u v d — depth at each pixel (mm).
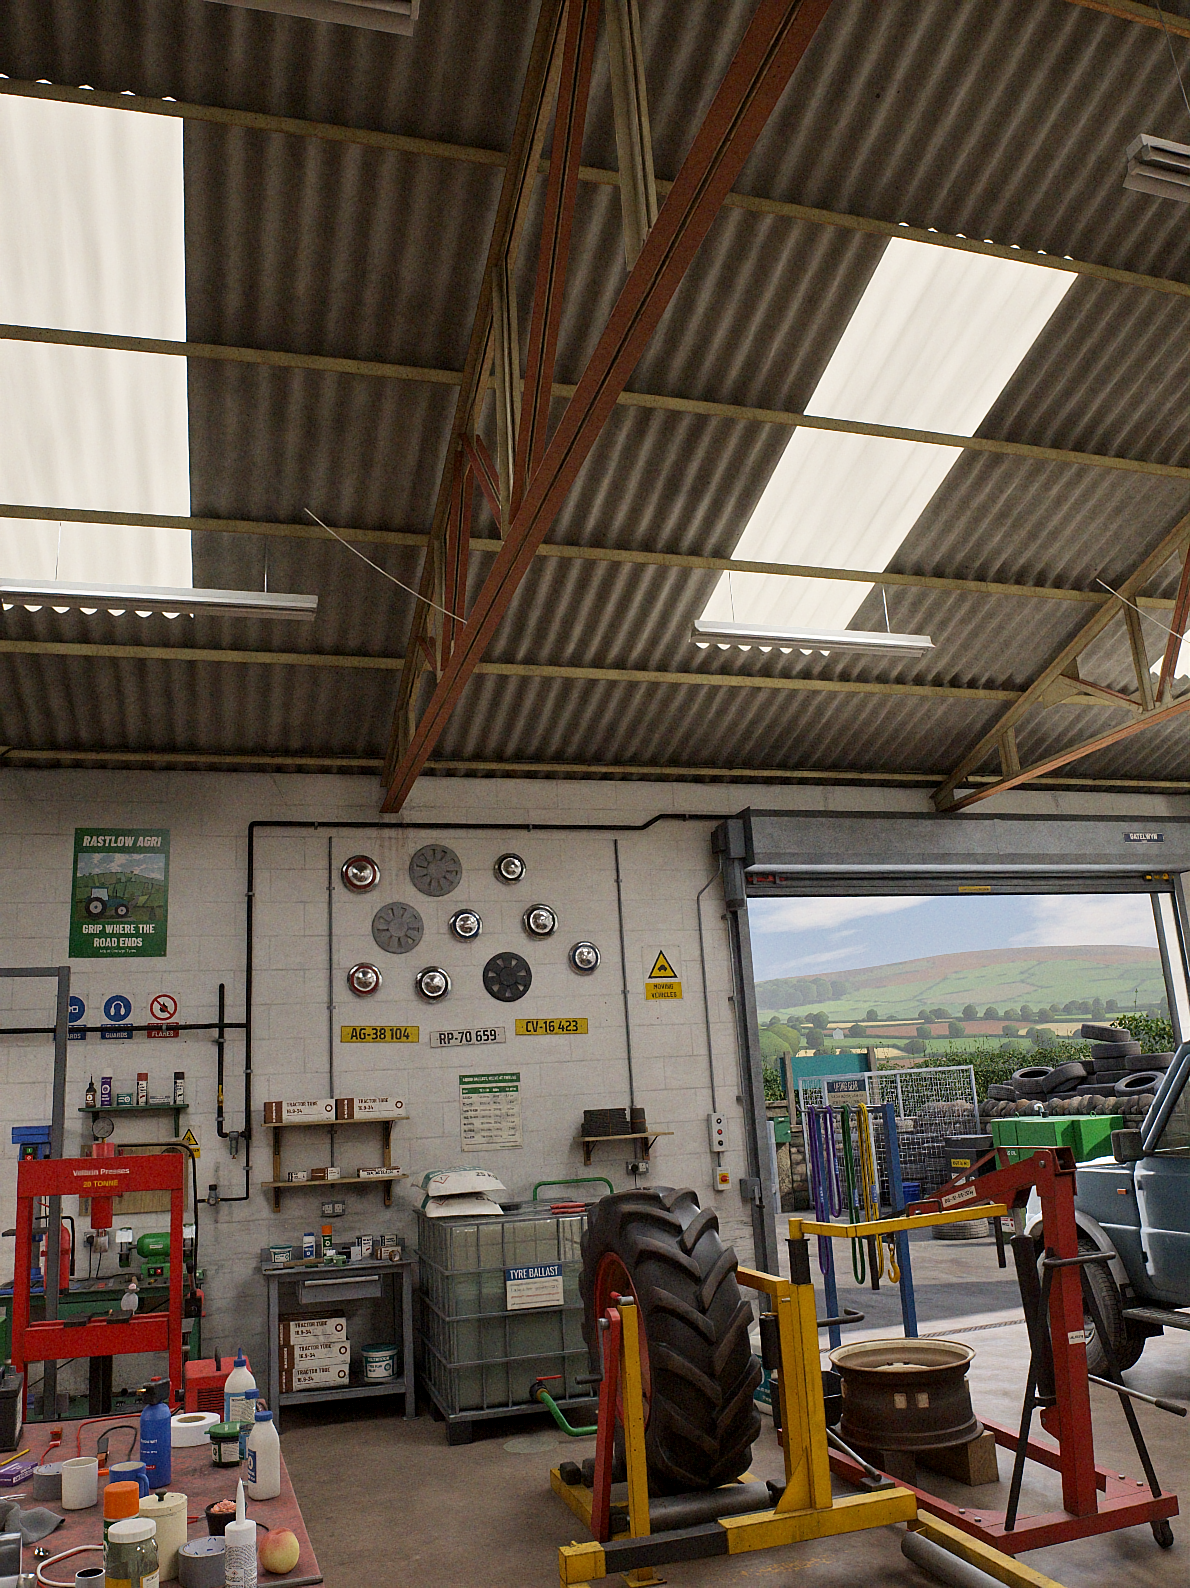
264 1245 7167
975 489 6526
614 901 8403
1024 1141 13435
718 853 8466
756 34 2244
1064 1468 4089
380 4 2648
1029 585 7373
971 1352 5175
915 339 5558
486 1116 7751
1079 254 5257
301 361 5131
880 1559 4208
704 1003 8392
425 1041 7772
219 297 4875
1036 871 9326
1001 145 4728
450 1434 6042
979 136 4720
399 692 7245
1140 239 5241
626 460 6016
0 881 7285
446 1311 6285
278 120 4226
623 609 7015
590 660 7426
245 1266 7104
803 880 8812
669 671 7585
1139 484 6665
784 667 7790
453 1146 7645
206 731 7490
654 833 8629
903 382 5808
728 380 5616
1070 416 6152
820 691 8026
